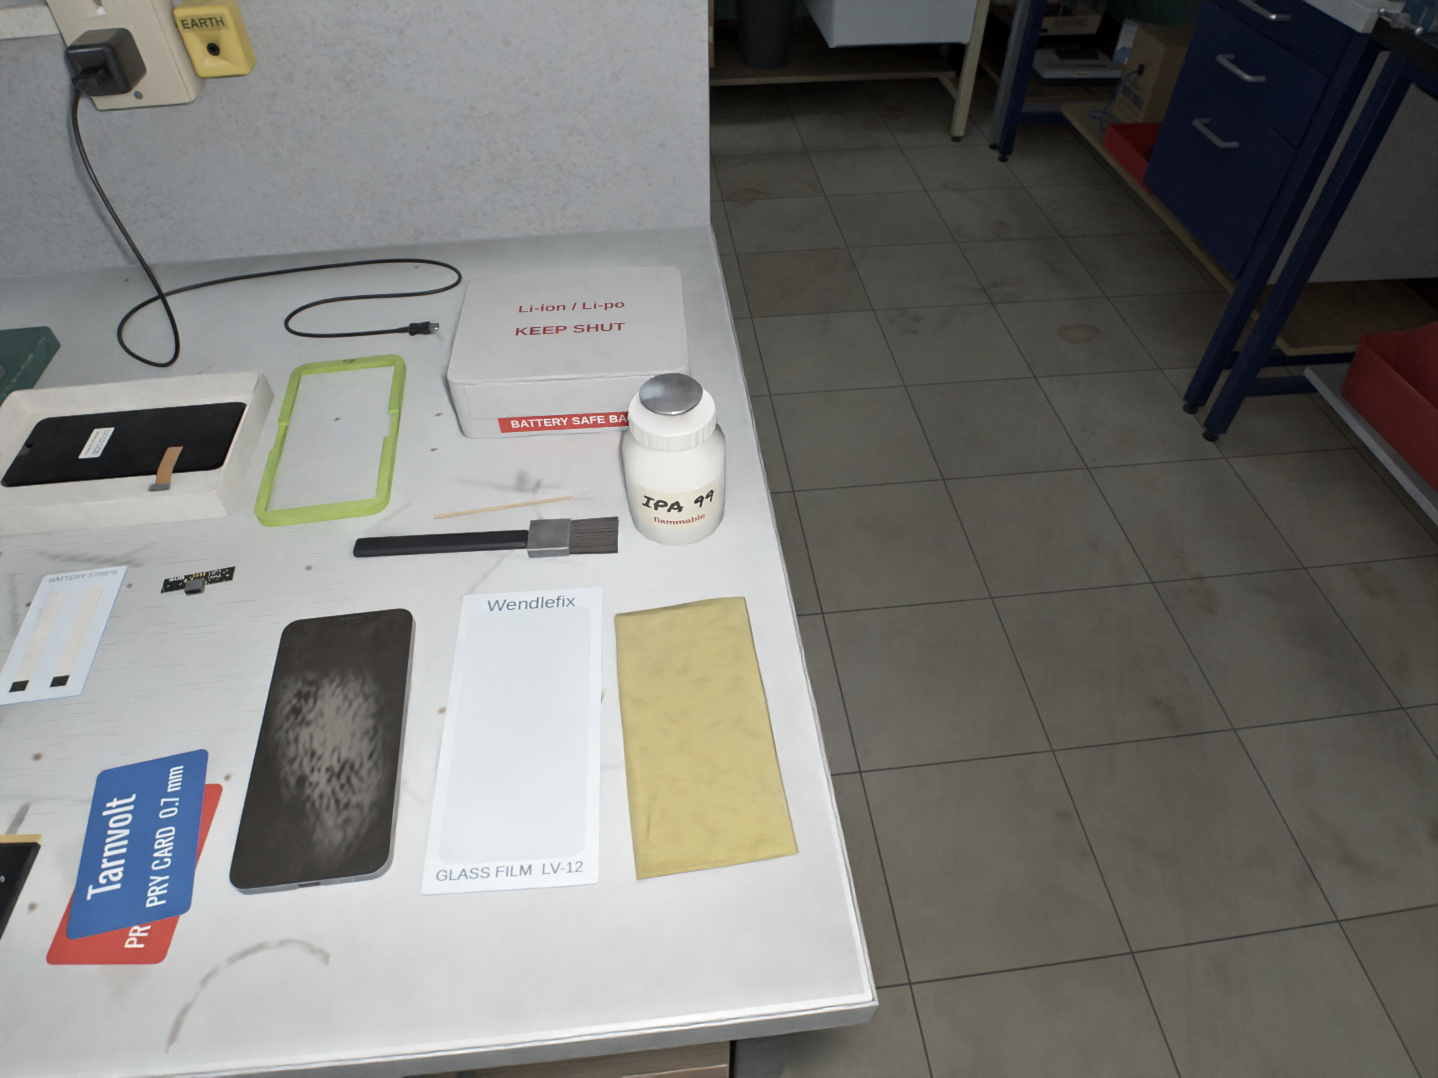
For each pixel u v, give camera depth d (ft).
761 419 6.024
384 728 1.412
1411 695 4.504
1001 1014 3.507
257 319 2.251
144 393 1.986
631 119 2.321
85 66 1.841
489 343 1.892
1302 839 3.986
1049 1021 3.486
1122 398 6.178
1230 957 3.639
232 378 1.986
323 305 2.291
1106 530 5.315
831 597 4.973
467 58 2.162
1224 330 5.559
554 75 2.216
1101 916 3.767
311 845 1.279
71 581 1.648
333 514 1.749
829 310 6.922
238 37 1.993
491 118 2.278
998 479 5.619
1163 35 7.577
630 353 1.865
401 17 2.074
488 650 1.540
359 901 1.248
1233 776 4.207
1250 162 5.141
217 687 1.493
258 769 1.362
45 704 1.468
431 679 1.505
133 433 1.919
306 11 2.039
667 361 1.845
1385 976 3.569
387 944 1.208
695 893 1.257
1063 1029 3.465
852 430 5.944
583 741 1.419
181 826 1.317
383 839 1.286
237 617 1.595
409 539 1.696
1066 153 8.887
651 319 1.950
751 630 1.567
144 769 1.381
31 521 1.712
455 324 2.225
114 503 1.703
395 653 1.511
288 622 1.587
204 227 2.400
